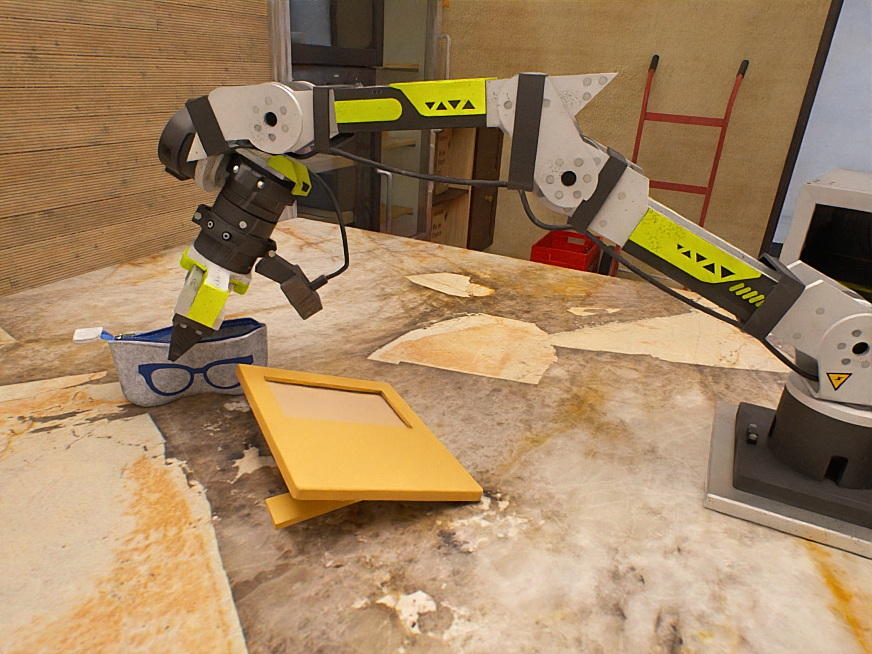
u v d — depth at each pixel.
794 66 2.722
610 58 3.024
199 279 0.529
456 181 0.482
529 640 0.388
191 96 1.048
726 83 2.854
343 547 0.452
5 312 0.794
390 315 0.863
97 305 0.833
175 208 1.072
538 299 0.958
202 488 0.502
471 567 0.441
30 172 0.836
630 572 0.446
